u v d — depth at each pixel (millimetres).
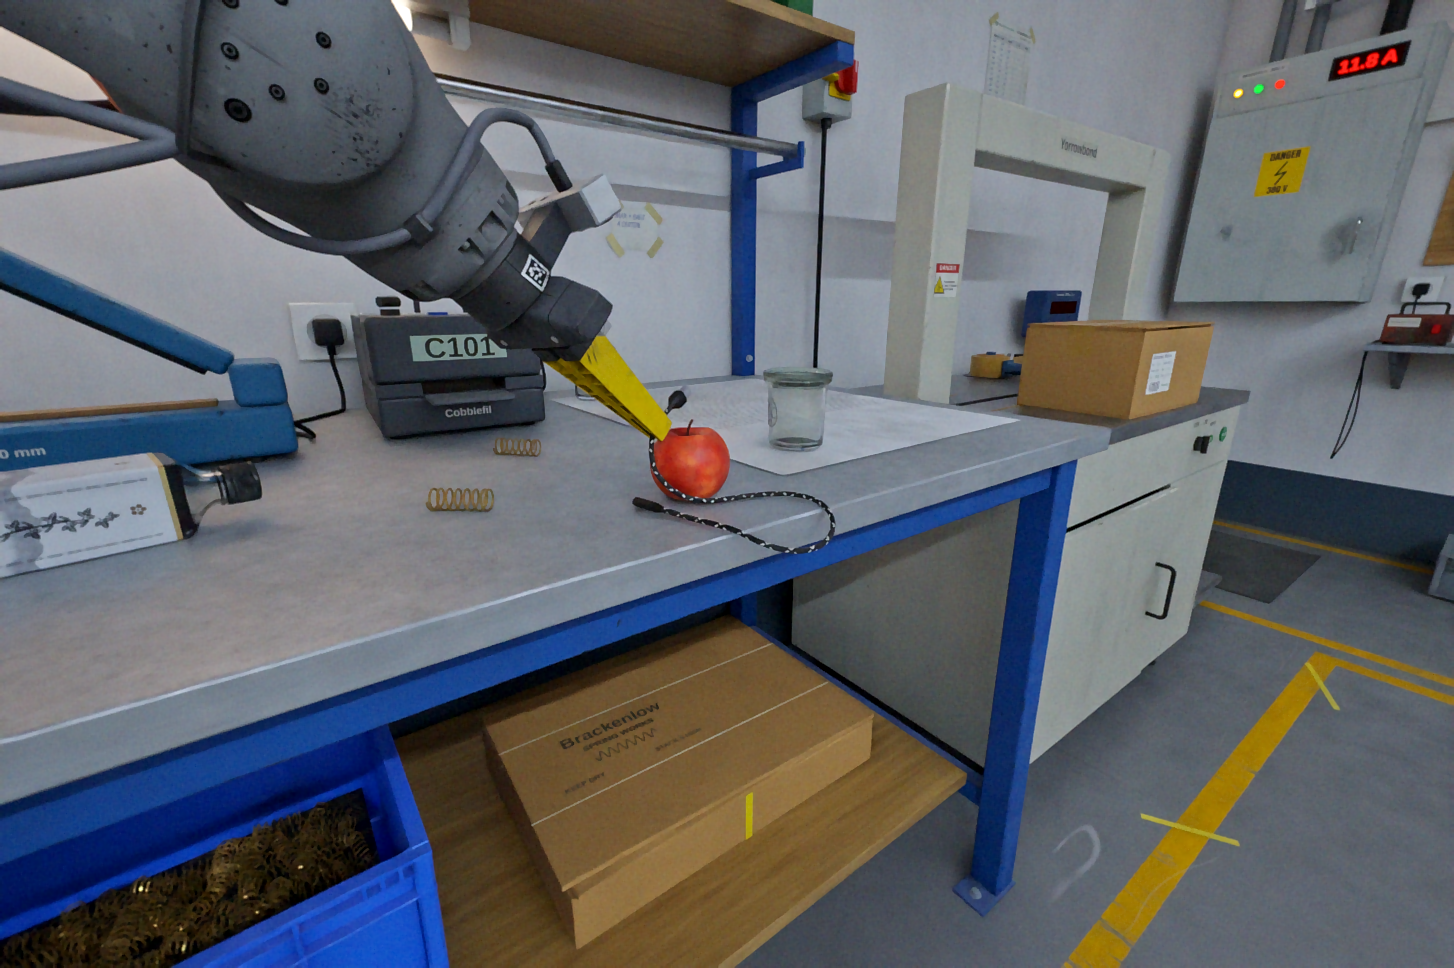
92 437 586
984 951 961
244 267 881
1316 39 2296
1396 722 1484
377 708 374
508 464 661
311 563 417
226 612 353
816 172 1451
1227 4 2484
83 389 816
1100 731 1439
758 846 903
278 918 568
